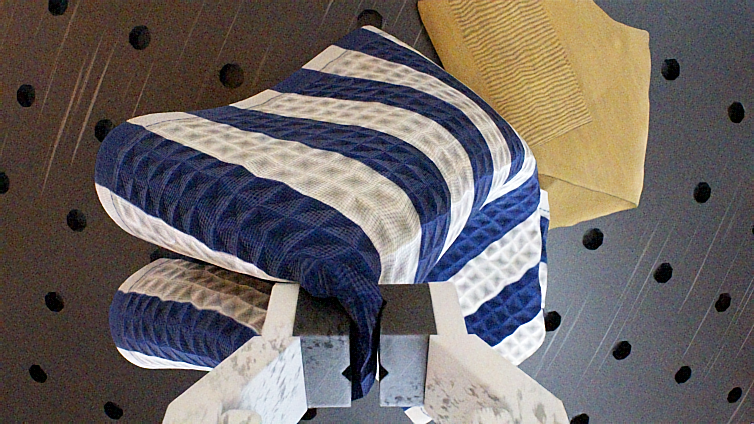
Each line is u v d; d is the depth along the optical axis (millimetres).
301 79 207
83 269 270
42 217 264
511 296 263
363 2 253
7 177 271
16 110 253
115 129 147
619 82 255
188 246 128
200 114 168
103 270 271
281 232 104
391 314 93
